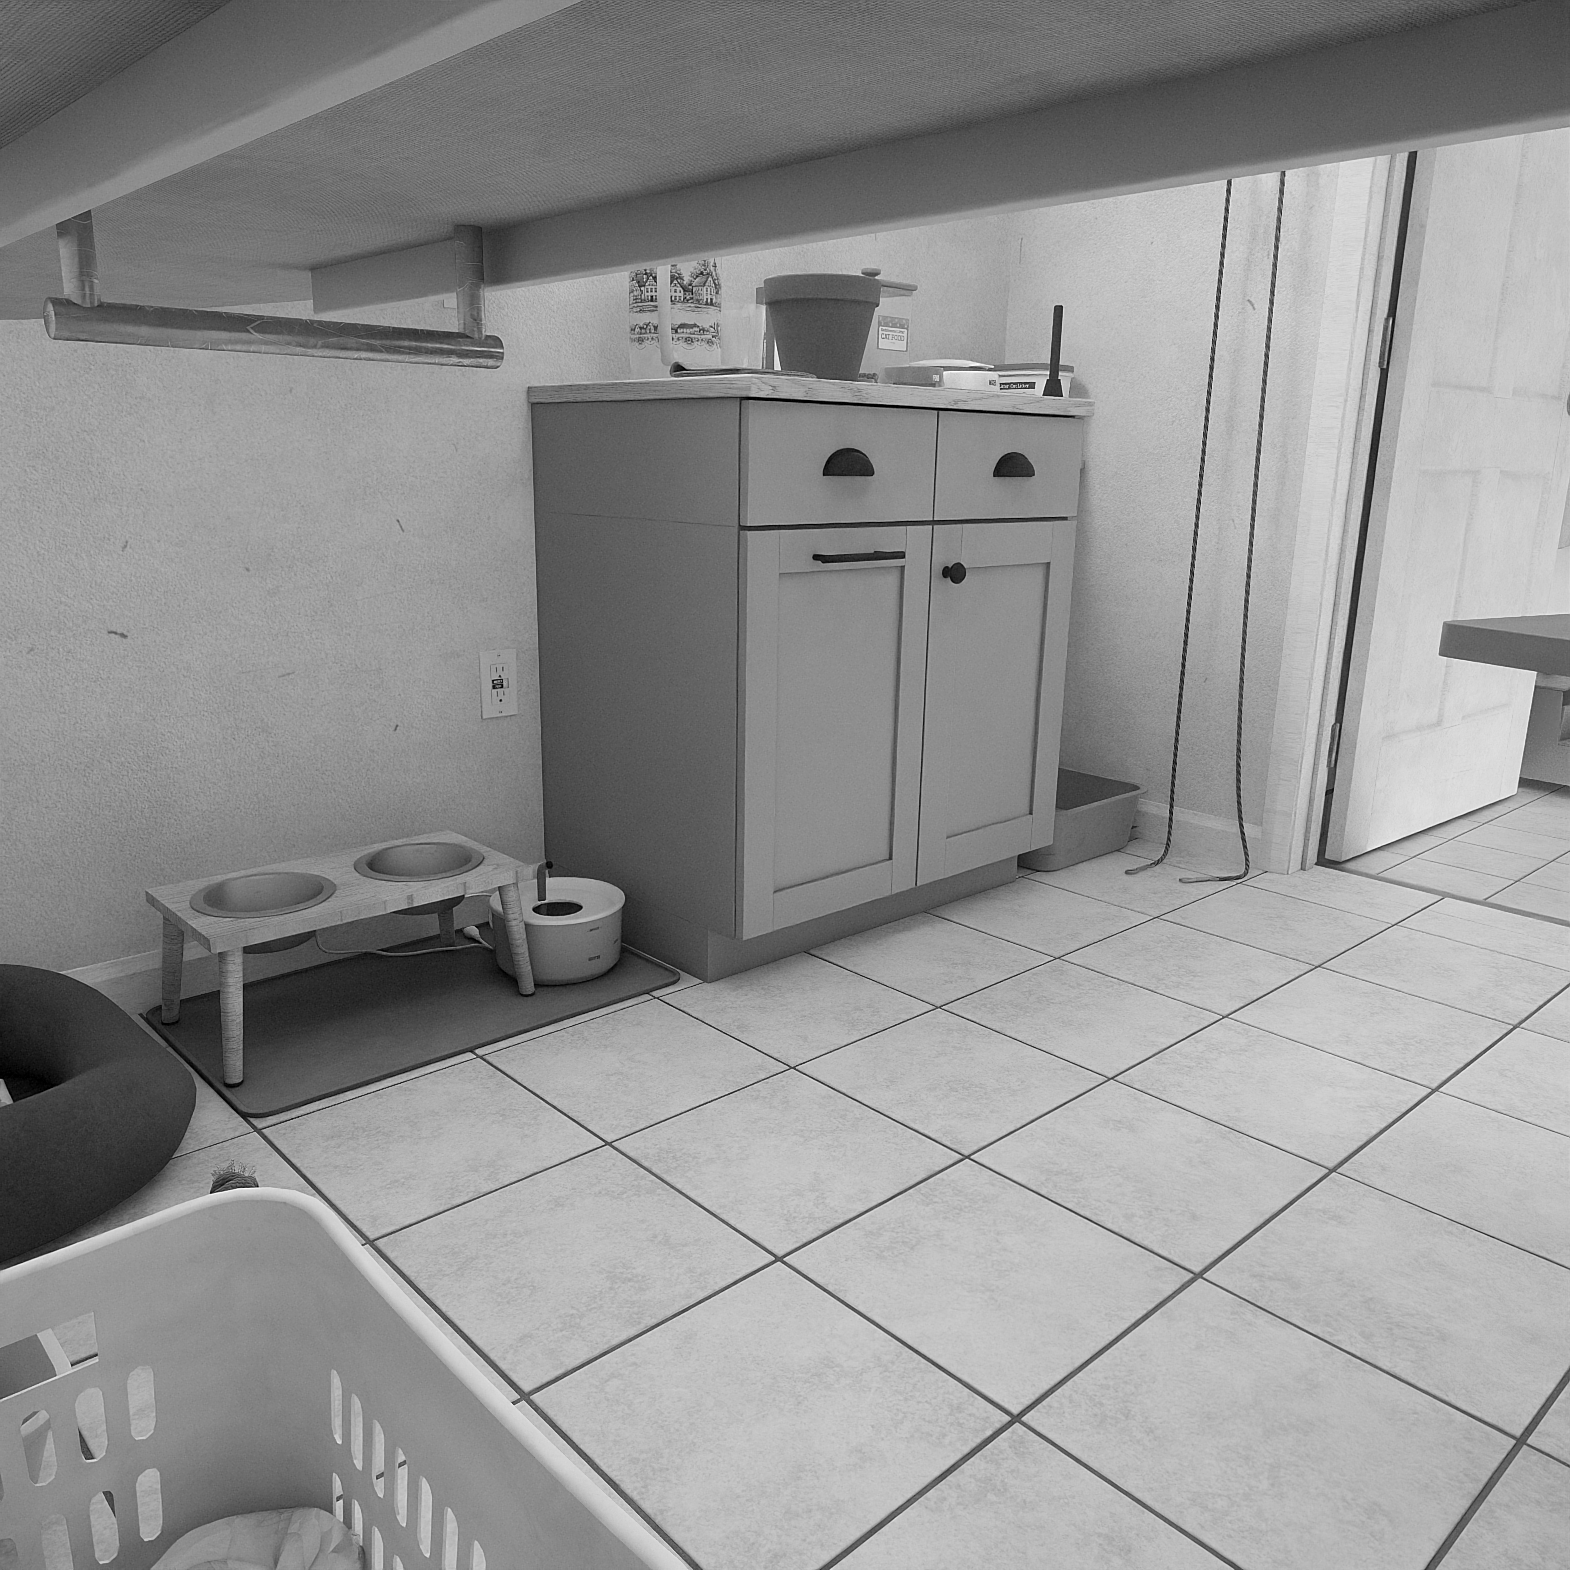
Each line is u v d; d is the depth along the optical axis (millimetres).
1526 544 2922
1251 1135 1569
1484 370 2597
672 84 278
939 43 247
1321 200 2318
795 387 1744
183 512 1766
